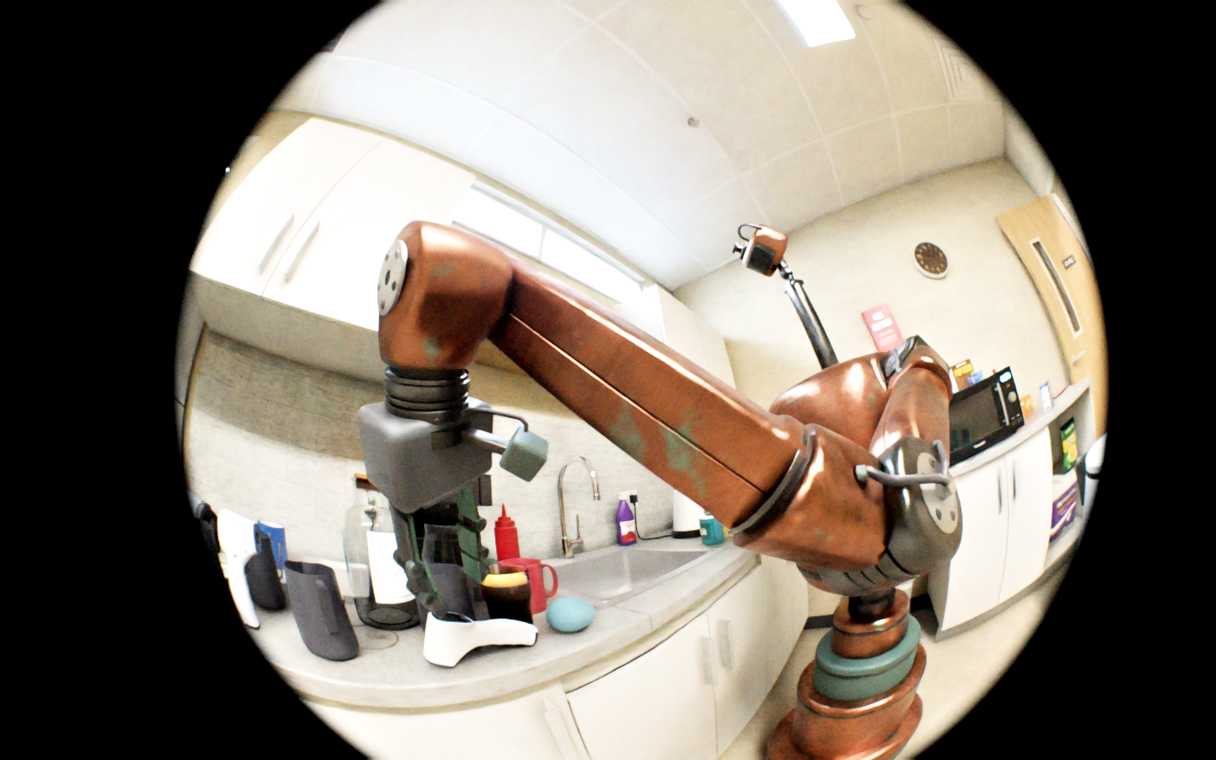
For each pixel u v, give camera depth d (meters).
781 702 0.572
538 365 0.176
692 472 0.146
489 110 0.810
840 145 1.051
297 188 0.202
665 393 0.148
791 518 0.112
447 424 0.159
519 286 0.178
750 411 0.137
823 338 0.626
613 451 1.286
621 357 0.155
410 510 0.130
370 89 0.345
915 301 1.168
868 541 0.108
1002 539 0.341
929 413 0.191
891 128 0.791
